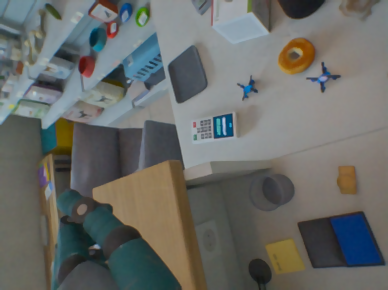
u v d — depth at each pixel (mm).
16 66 1480
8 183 2312
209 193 670
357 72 512
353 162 514
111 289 107
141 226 448
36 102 1955
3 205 2234
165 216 409
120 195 491
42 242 2285
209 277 530
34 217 2398
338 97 534
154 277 110
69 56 1796
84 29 1577
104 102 2068
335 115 537
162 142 1063
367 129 499
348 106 521
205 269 528
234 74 701
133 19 1334
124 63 1629
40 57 1296
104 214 142
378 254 474
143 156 1006
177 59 834
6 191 2282
